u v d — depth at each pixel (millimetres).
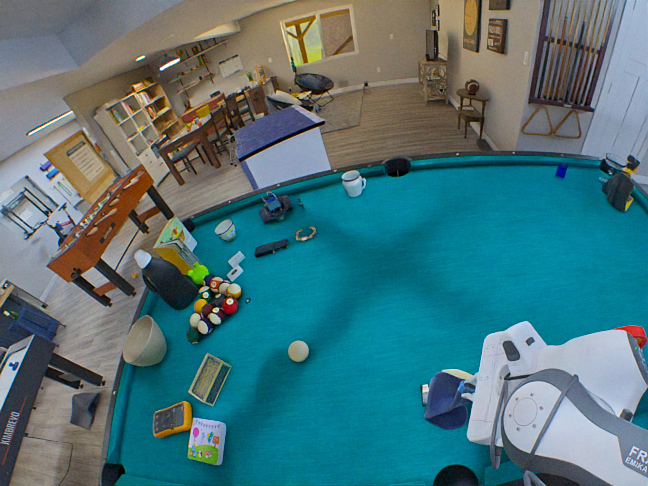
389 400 616
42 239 1812
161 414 531
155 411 567
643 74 1349
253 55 3065
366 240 875
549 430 195
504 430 233
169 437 533
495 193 1006
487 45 1820
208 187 2678
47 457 841
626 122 1832
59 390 1196
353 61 3887
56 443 932
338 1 2655
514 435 219
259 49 3007
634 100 1604
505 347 366
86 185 1737
